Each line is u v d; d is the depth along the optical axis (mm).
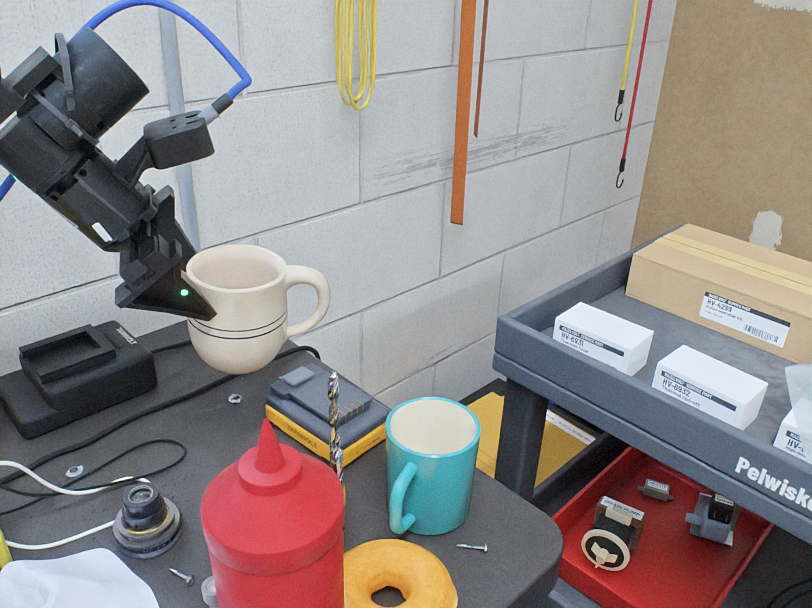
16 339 797
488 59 1203
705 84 1610
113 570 527
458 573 559
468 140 1246
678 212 1765
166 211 587
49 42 705
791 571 896
